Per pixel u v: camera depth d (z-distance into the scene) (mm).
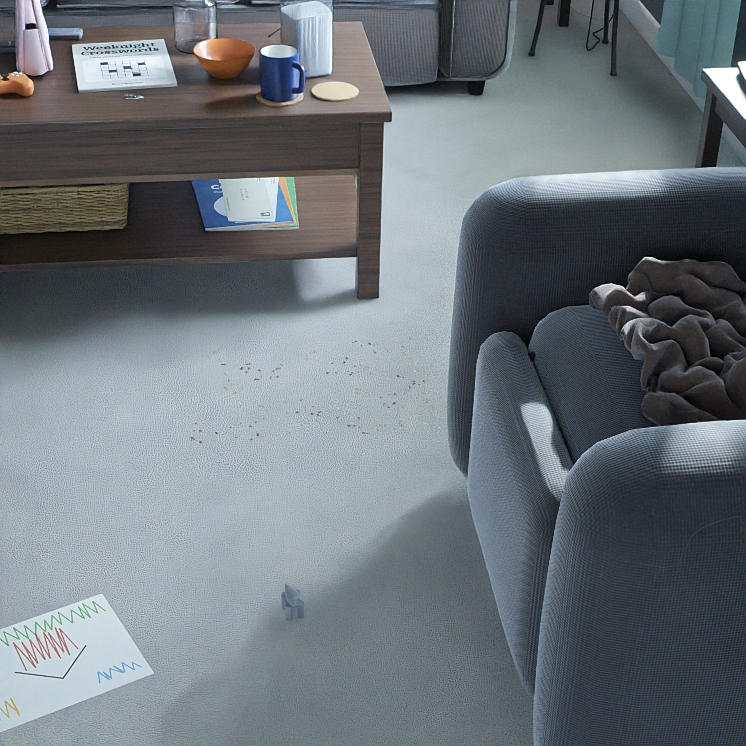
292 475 2699
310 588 2436
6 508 2596
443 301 3256
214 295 3255
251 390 2936
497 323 2352
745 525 1690
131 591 2418
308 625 2359
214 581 2445
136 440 2781
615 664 1786
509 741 2158
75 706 2196
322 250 3199
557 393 2152
